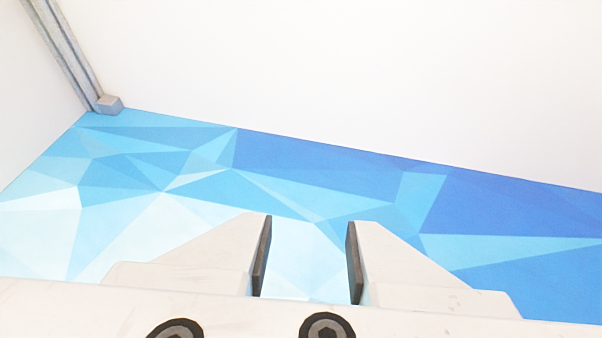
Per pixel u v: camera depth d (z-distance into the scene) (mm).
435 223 448
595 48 348
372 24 379
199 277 67
